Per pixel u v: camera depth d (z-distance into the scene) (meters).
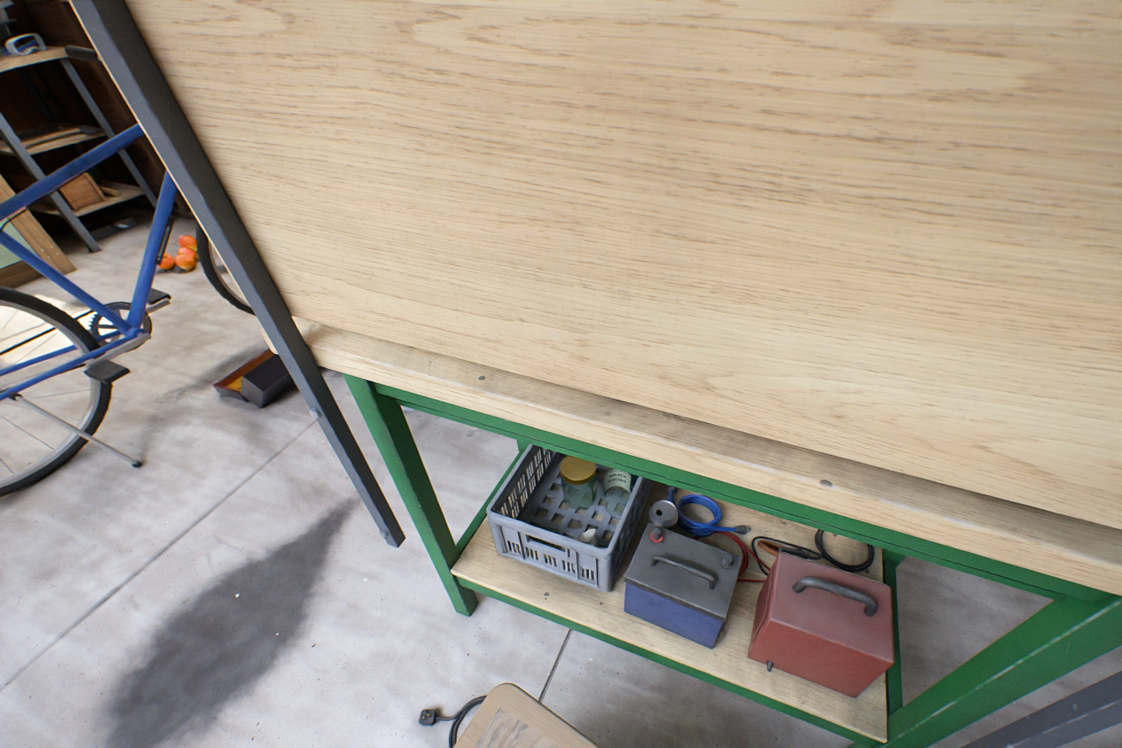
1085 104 0.240
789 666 0.923
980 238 0.289
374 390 0.741
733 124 0.296
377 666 1.195
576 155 0.342
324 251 0.498
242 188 0.481
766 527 1.192
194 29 0.387
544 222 0.386
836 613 0.847
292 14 0.351
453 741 1.078
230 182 0.482
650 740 1.086
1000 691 0.655
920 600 1.317
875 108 0.267
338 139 0.404
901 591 1.335
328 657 1.210
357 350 0.611
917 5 0.238
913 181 0.283
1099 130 0.244
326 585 1.344
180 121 0.444
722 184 0.320
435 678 1.176
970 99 0.252
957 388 0.354
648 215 0.352
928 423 0.380
